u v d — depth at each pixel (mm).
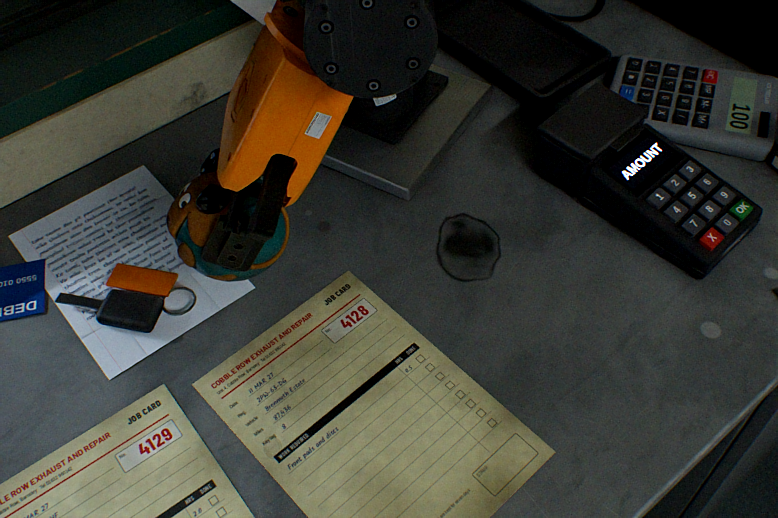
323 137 442
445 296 621
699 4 784
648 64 763
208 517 516
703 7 782
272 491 526
